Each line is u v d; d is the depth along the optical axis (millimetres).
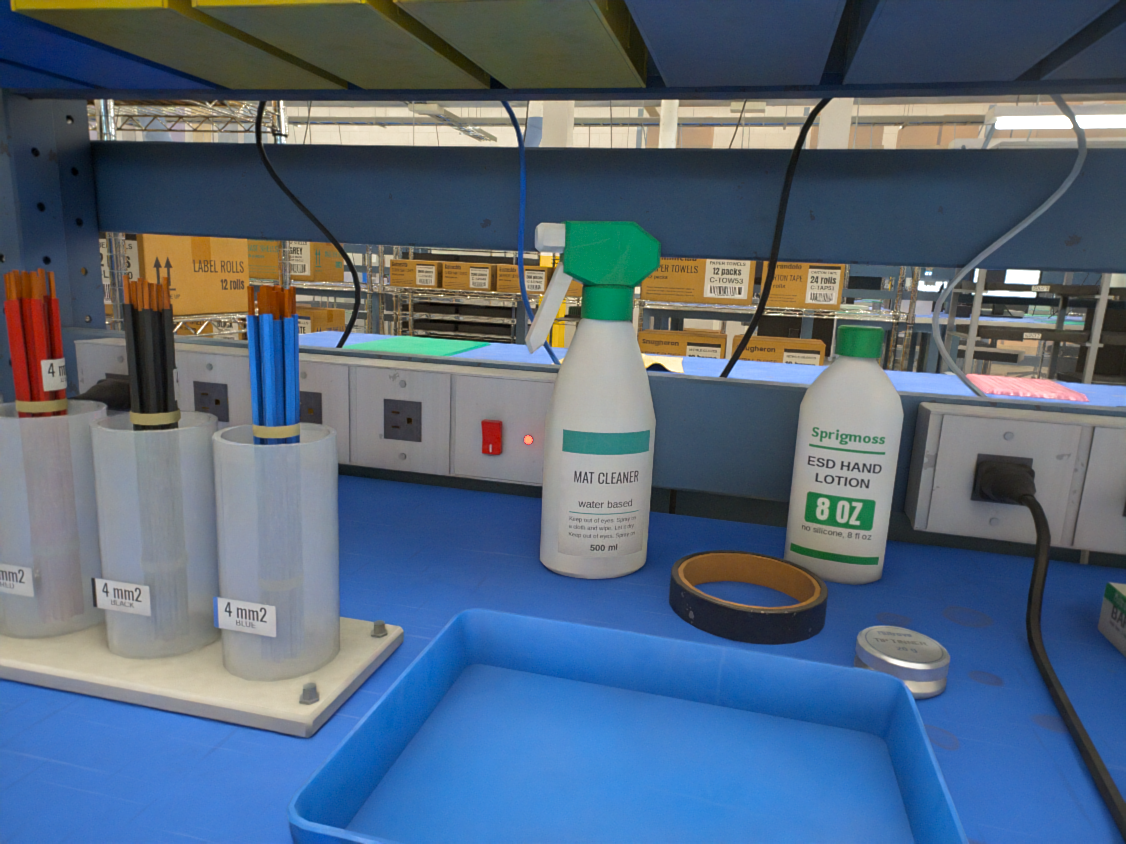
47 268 754
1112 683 381
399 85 578
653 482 631
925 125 10566
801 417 484
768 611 397
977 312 3103
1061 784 301
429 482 829
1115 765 315
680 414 615
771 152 649
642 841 253
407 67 522
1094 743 330
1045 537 442
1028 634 414
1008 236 599
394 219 742
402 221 741
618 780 283
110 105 1145
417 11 403
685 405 613
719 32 415
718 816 267
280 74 563
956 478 531
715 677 334
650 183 678
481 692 336
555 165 695
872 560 478
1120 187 595
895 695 313
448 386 611
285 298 314
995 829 274
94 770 283
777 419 597
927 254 635
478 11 398
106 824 257
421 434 640
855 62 463
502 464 614
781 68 482
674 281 3401
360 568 475
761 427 601
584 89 576
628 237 449
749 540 559
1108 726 343
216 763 289
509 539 538
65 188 780
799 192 650
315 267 3837
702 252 678
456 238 731
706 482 620
